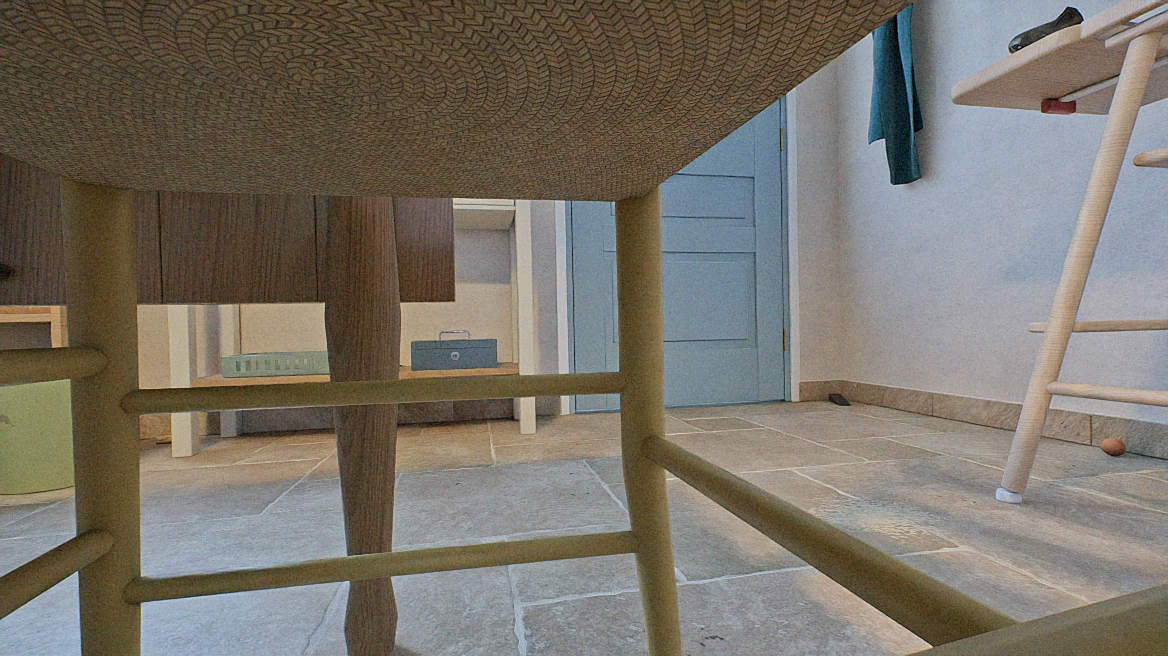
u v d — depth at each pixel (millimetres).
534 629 549
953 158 1639
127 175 328
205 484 1116
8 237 527
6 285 527
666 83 218
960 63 1611
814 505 903
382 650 504
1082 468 1099
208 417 1660
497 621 565
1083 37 822
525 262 1556
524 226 1555
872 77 1957
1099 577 640
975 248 1574
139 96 221
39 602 636
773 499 254
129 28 173
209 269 564
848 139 2085
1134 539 747
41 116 240
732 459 1222
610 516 870
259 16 167
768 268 2082
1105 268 1258
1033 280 1416
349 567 382
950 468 1114
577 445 1399
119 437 355
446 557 393
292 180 344
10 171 527
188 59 192
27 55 189
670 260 2010
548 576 665
